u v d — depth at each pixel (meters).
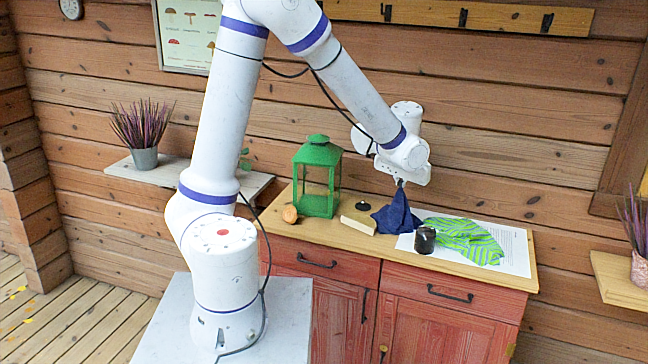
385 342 1.669
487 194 1.664
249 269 1.053
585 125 1.459
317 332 1.776
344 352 1.769
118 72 2.026
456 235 1.570
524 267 1.442
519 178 1.605
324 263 1.619
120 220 2.421
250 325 1.108
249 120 1.890
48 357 2.190
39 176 2.410
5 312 2.452
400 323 1.615
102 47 2.001
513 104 1.509
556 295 1.730
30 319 2.409
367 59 1.617
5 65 2.134
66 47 2.072
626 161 1.443
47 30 2.070
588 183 1.527
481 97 1.535
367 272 1.569
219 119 1.101
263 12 0.937
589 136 1.468
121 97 2.078
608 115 1.425
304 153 1.607
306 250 1.623
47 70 2.183
